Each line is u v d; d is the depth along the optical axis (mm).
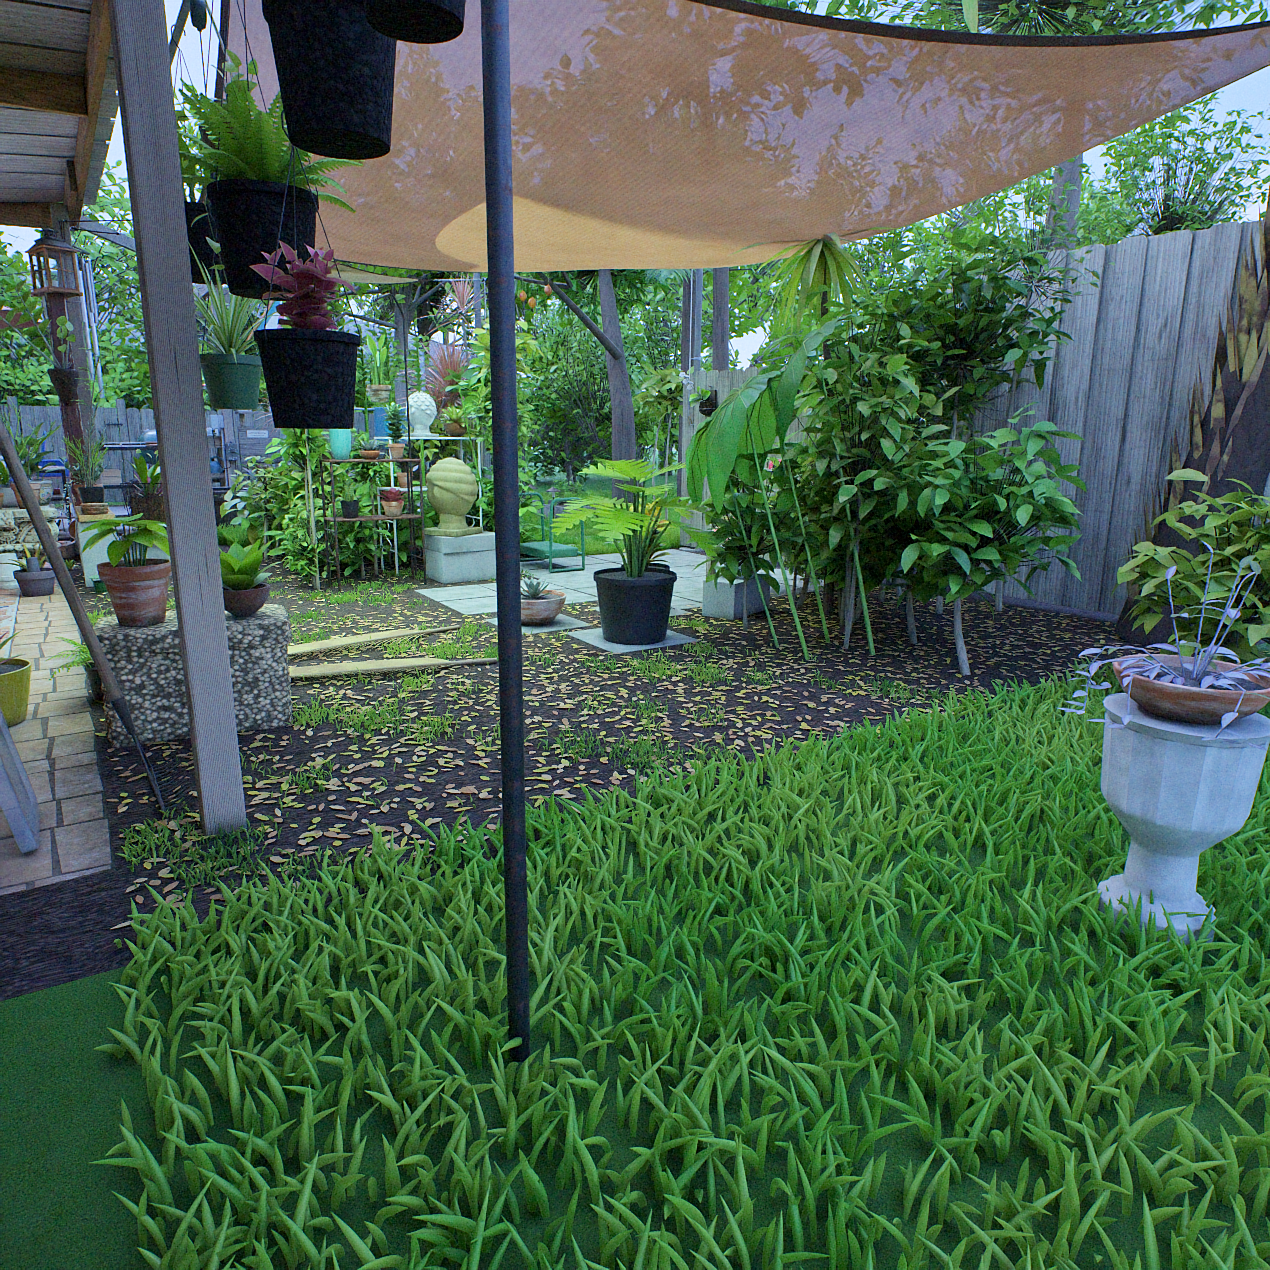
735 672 3383
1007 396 4764
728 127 2825
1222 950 1517
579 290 10282
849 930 1530
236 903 1603
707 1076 1130
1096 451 4394
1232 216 13037
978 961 1419
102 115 4373
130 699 2507
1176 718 1513
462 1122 1094
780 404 3423
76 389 5622
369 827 1865
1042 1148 1088
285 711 2713
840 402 3935
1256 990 1372
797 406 4451
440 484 5253
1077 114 2980
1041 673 3389
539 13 2301
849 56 2410
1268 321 3327
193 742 1938
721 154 3020
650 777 2334
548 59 2508
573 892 1662
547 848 1816
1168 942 1567
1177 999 1334
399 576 5599
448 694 3065
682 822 1987
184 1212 983
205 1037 1254
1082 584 4536
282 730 2679
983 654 3699
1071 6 4649
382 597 4876
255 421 11451
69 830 1995
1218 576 2605
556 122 2864
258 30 2661
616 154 3052
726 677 3300
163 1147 1081
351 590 5087
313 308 1779
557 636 3964
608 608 3790
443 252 4819
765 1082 1195
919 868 1785
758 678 3239
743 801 2135
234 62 2104
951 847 1918
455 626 4064
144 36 1619
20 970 1475
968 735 2595
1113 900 1640
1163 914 1578
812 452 3862
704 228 3795
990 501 3088
